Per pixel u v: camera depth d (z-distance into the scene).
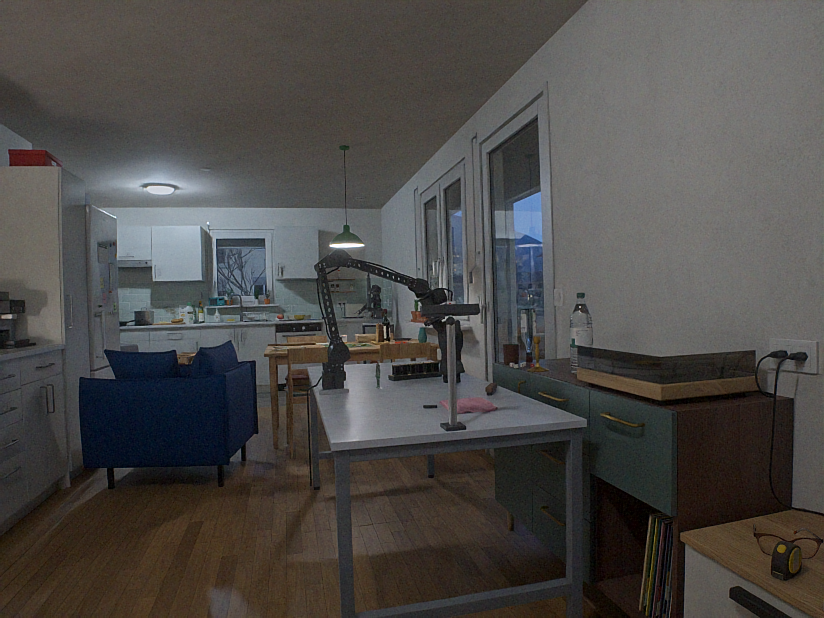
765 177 1.458
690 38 1.709
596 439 1.627
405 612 1.440
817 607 0.909
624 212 2.113
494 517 2.594
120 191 5.761
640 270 2.028
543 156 2.767
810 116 1.310
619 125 2.118
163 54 2.664
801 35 1.316
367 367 2.984
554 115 2.633
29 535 2.425
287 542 2.371
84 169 4.782
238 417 3.307
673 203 1.835
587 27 2.304
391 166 5.148
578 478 1.560
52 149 4.130
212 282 6.956
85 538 2.405
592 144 2.315
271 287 7.135
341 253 2.158
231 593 1.936
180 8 2.247
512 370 2.238
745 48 1.496
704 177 1.687
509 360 2.345
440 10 2.359
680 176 1.795
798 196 1.359
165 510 2.762
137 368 3.016
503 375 2.334
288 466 3.520
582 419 1.553
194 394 2.971
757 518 1.313
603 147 2.235
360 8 2.323
